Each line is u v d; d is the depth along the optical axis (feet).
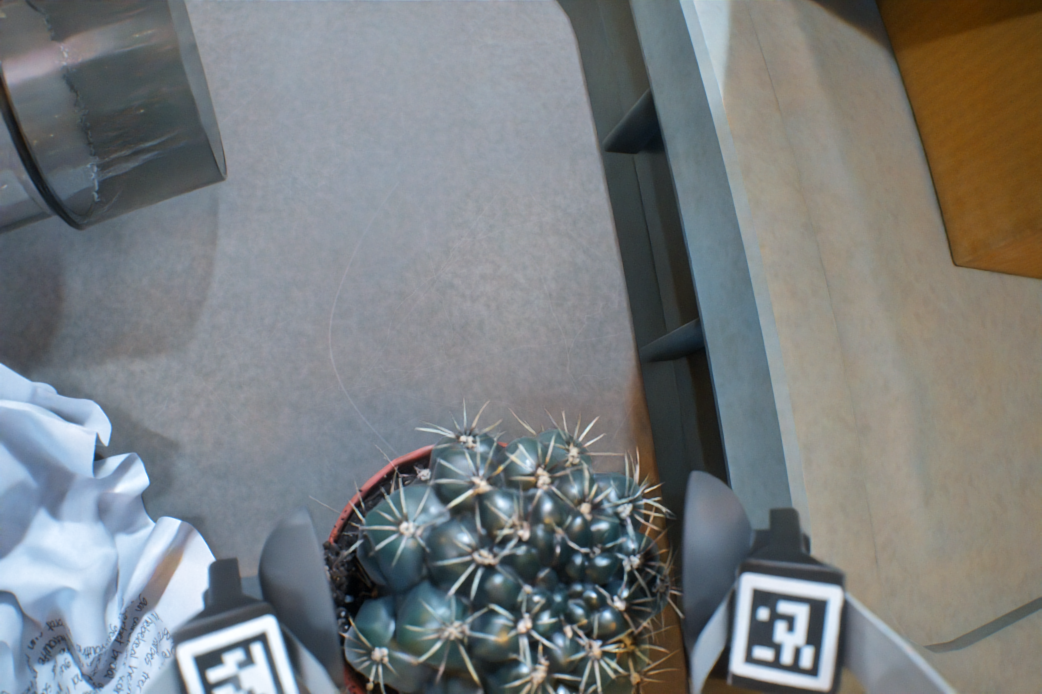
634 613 0.498
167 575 0.694
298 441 0.783
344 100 0.897
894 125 1.007
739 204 0.802
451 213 0.912
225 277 0.795
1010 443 0.941
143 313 0.752
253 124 0.847
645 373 1.248
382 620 0.499
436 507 0.499
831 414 0.768
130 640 0.642
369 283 0.853
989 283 1.006
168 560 0.697
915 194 0.983
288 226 0.834
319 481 0.780
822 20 1.010
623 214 1.283
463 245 0.907
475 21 0.999
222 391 0.765
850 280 0.883
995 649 0.791
